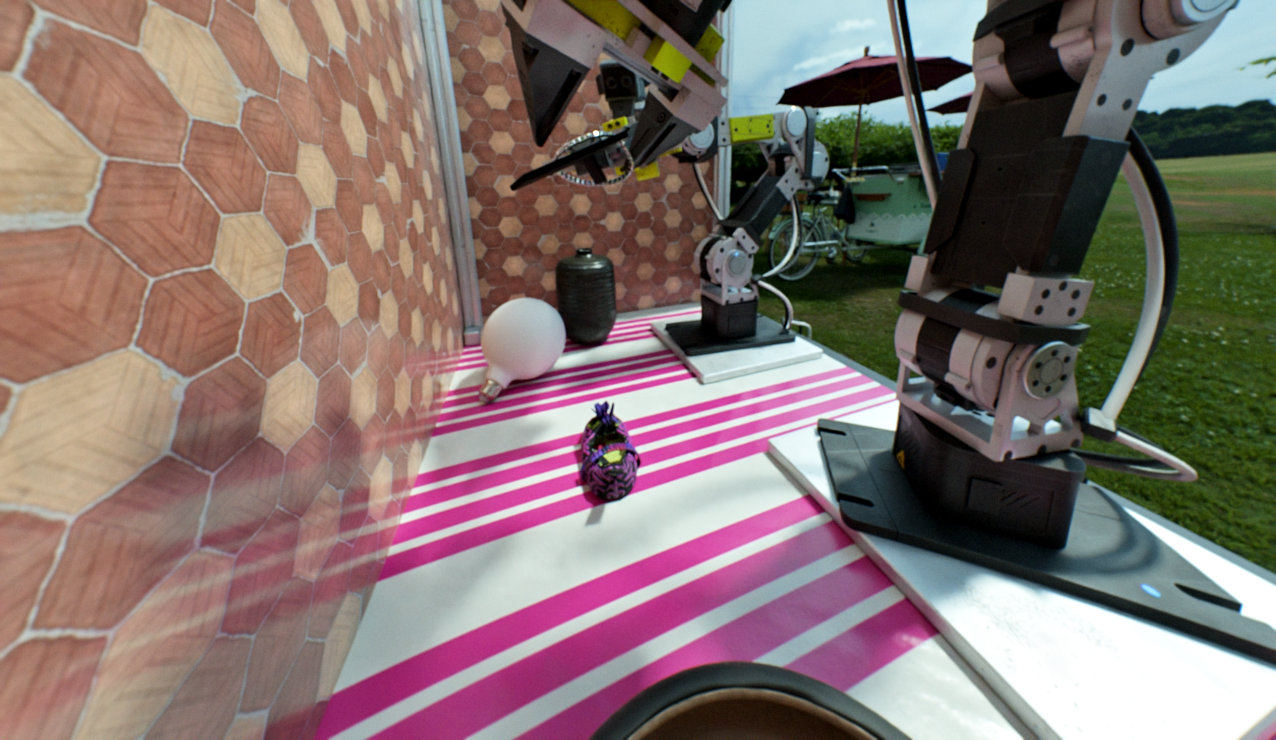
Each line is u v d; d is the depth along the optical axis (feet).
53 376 0.341
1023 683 0.659
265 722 0.550
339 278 0.801
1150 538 0.884
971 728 0.639
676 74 0.713
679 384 1.676
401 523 1.016
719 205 2.662
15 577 0.321
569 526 0.986
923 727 0.637
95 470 0.364
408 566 0.902
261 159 0.602
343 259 0.826
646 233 2.609
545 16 0.546
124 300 0.394
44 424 0.335
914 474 0.991
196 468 0.454
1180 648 0.725
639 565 0.881
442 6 1.955
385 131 1.174
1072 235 0.728
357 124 0.972
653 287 2.713
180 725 0.440
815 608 0.790
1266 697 0.680
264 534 0.548
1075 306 0.762
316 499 0.666
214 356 0.485
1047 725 0.620
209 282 0.487
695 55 0.702
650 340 2.171
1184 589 0.797
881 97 14.414
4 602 0.317
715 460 1.206
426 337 1.403
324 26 0.860
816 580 0.842
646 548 0.921
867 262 14.600
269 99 0.639
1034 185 0.741
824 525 0.973
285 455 0.596
